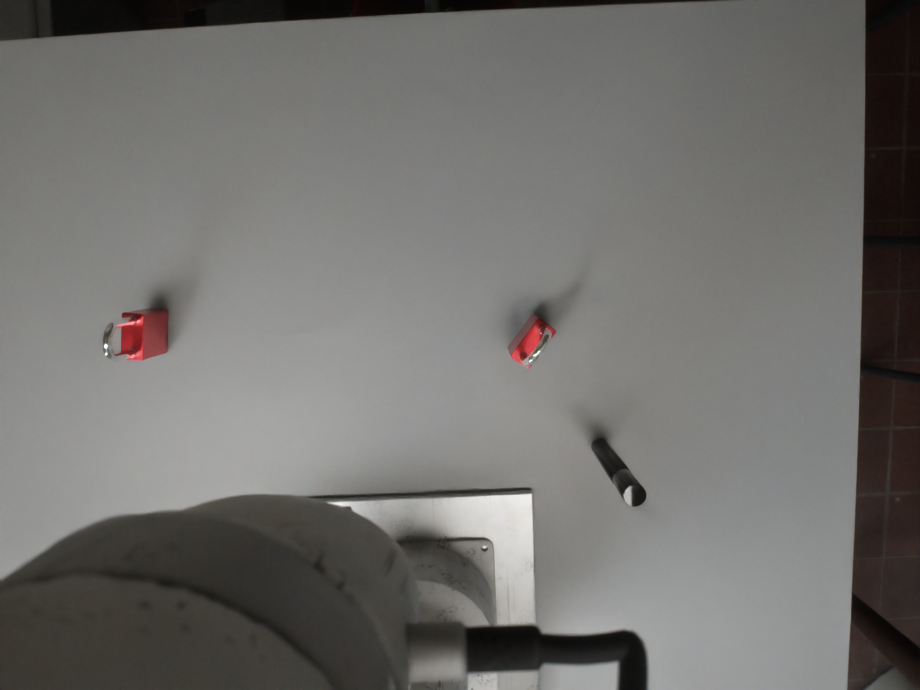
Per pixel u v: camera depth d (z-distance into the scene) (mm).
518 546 599
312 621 97
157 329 565
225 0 1372
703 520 604
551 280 579
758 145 564
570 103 561
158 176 571
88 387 594
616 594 614
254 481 603
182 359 590
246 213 574
